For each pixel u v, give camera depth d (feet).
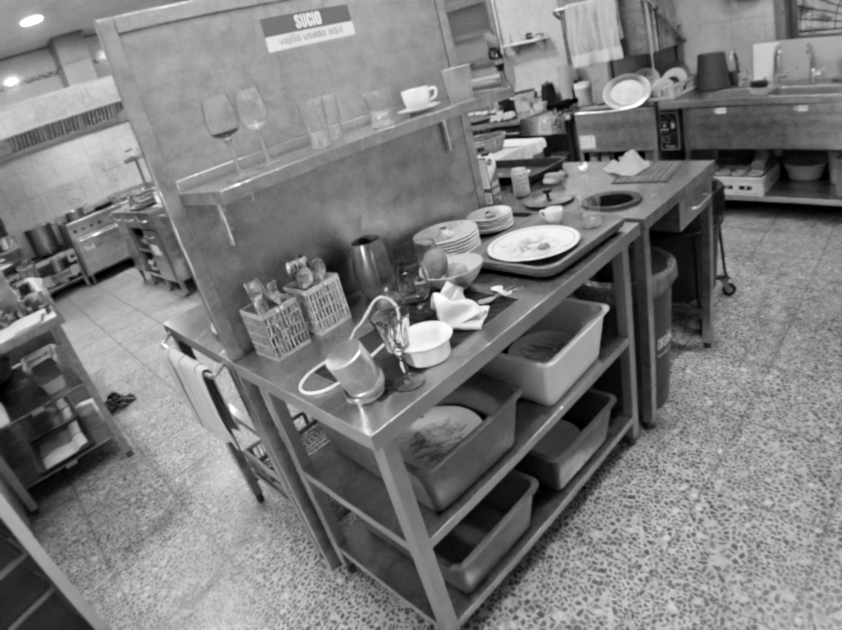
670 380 7.333
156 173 3.944
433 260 4.699
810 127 9.645
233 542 6.619
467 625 4.869
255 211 4.587
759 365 7.054
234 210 4.455
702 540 4.966
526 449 4.655
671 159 12.965
